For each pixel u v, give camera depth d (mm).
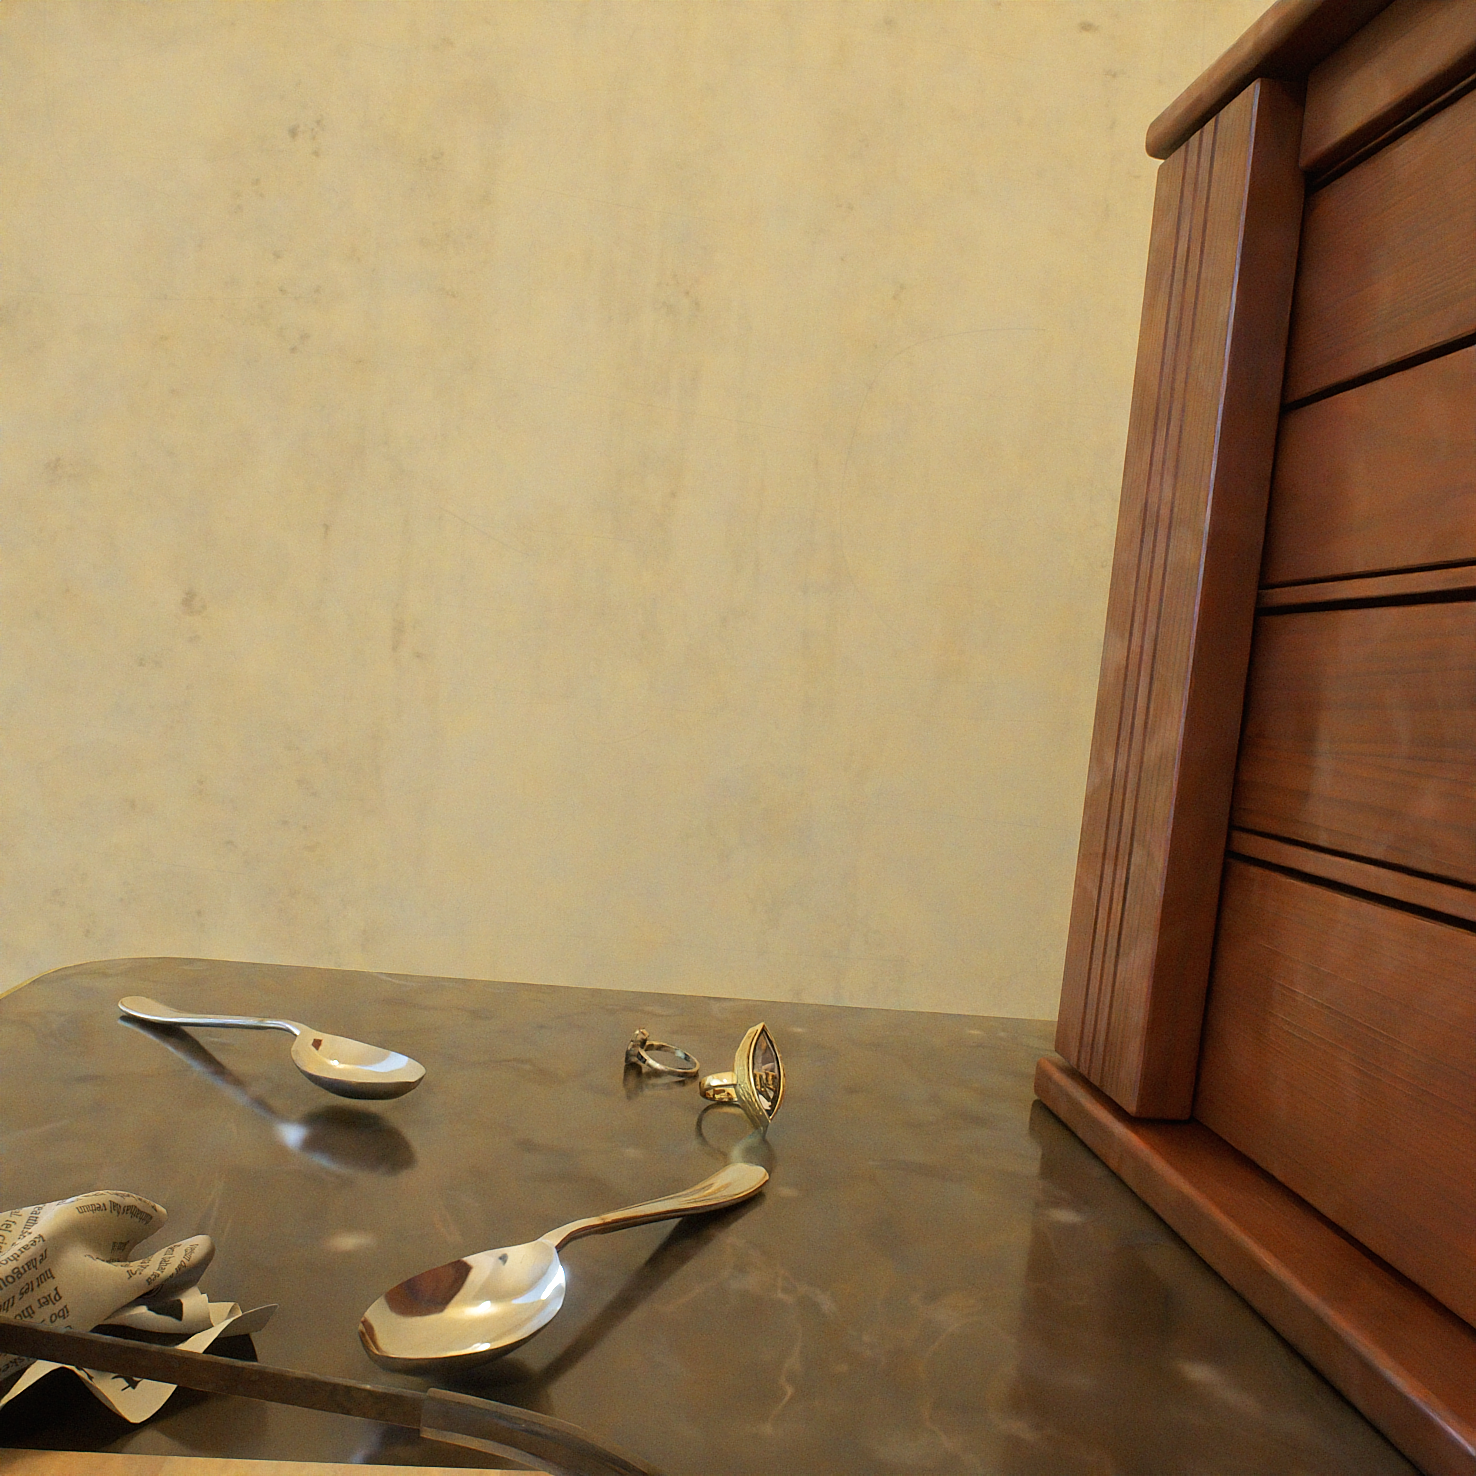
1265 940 323
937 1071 428
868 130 604
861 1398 223
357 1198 284
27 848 615
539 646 616
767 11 599
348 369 604
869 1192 318
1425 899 262
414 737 617
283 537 609
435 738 617
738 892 627
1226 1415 229
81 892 617
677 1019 460
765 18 599
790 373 611
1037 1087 405
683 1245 277
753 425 612
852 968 631
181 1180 283
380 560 611
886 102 603
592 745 620
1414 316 284
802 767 623
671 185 603
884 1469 203
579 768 620
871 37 601
